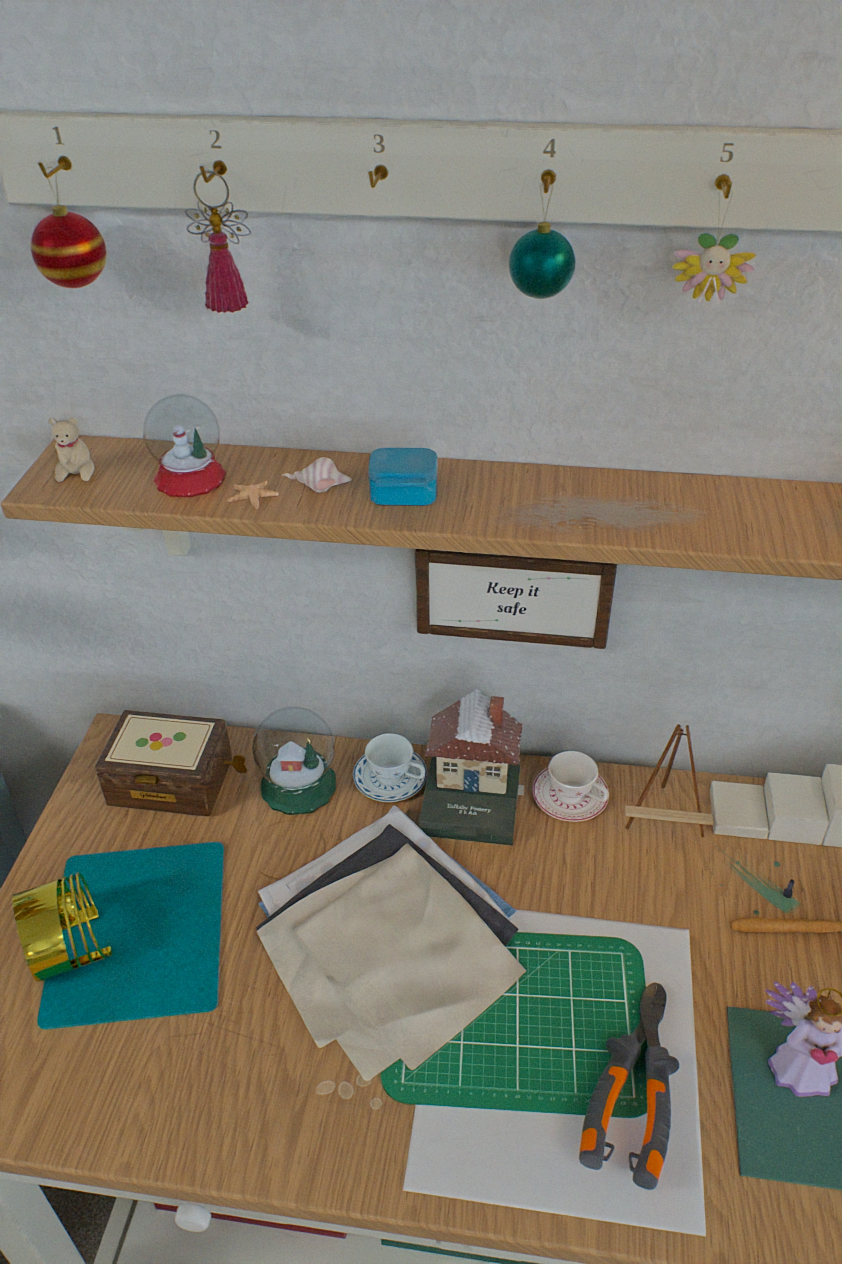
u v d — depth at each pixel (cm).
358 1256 131.6
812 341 86.2
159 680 124.1
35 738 134.6
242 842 111.5
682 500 92.0
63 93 82.4
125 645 121.2
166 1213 135.8
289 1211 84.1
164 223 88.0
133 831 112.9
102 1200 155.9
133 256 90.3
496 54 76.1
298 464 97.8
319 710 123.3
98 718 126.3
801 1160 85.2
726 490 93.2
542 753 122.4
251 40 77.9
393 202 82.4
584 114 77.8
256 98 80.5
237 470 97.1
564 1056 92.4
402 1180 84.9
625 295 86.1
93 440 101.9
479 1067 91.8
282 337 93.1
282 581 111.4
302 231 86.7
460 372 92.7
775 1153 85.6
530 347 90.2
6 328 96.7
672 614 106.5
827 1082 88.4
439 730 110.9
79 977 99.0
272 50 78.2
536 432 95.4
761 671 109.6
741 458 94.1
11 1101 90.4
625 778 117.5
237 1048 93.8
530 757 120.2
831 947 100.6
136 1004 96.8
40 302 94.5
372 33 76.4
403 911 102.4
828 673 108.4
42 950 95.0
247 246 88.2
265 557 109.6
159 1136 87.9
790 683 110.0
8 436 104.5
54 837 112.5
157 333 94.7
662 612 106.5
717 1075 91.1
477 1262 130.8
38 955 94.9
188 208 82.8
